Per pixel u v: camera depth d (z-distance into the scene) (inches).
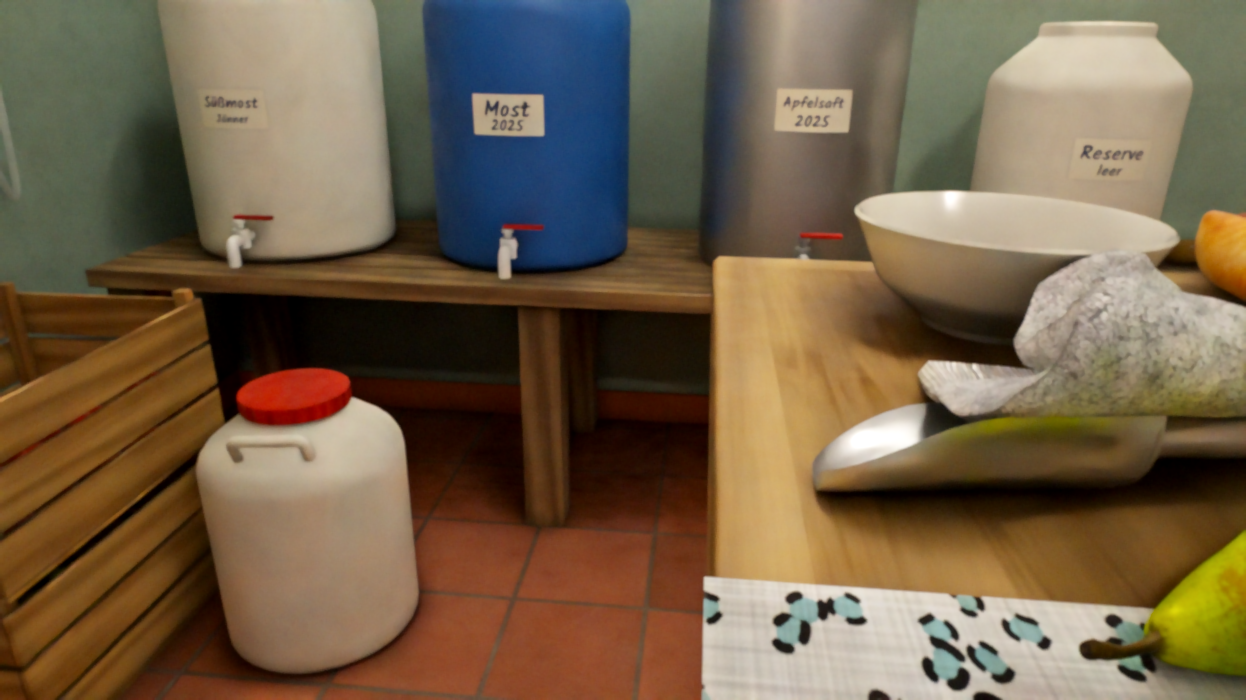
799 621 7.97
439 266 63.18
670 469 75.22
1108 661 7.51
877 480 9.71
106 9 66.56
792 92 54.87
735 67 56.72
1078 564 9.04
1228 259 17.86
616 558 62.07
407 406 87.10
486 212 59.72
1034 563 9.05
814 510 10.02
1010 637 7.80
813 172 56.54
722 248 61.65
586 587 58.71
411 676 50.24
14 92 58.17
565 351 62.58
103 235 67.45
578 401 80.86
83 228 65.24
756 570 8.86
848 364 14.66
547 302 58.18
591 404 80.84
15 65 58.15
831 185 56.93
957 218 18.74
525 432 63.09
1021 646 7.68
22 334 55.69
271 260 62.90
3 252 57.91
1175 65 55.06
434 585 58.68
